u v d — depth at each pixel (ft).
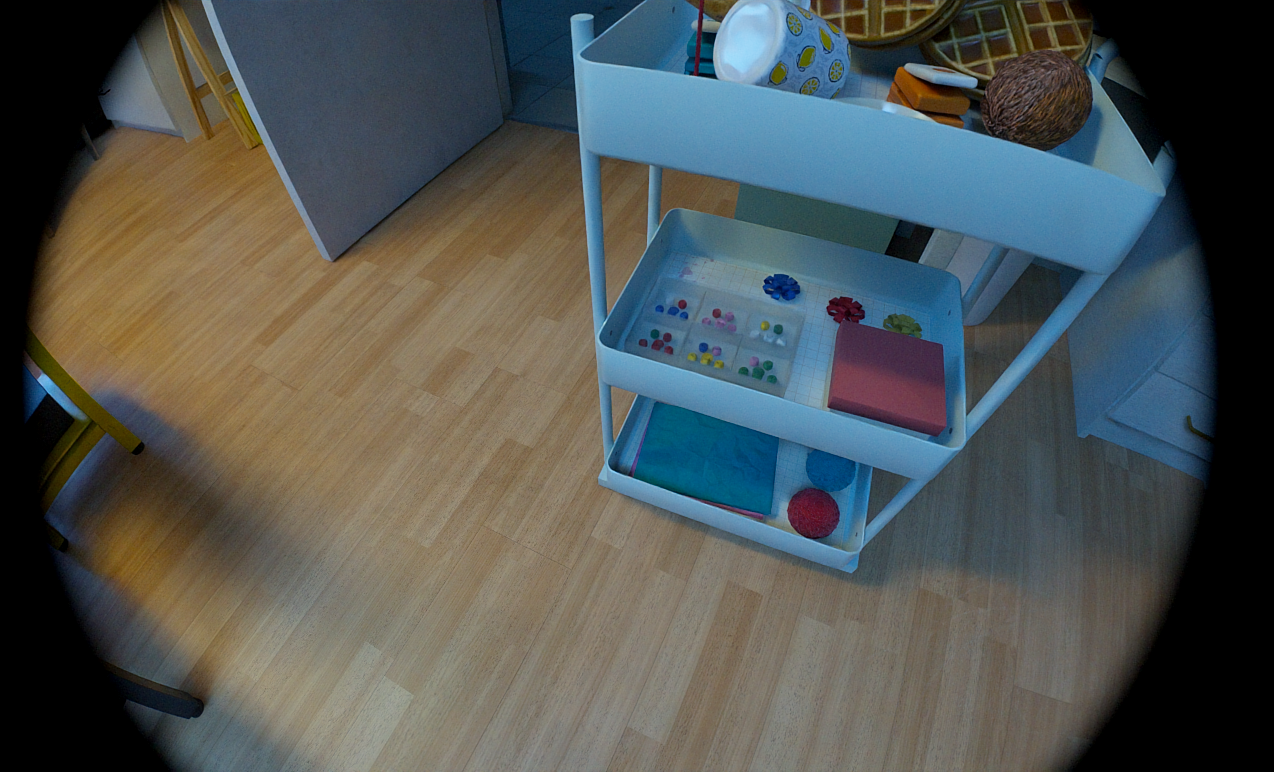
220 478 3.360
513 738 2.458
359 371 3.931
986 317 4.104
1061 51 1.275
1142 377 2.889
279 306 4.406
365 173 4.709
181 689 2.512
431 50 4.851
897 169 1.089
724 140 1.196
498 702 2.562
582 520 3.176
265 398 3.783
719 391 1.911
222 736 2.383
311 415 3.682
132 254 5.019
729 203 5.213
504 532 3.135
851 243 3.962
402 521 3.182
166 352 4.101
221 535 3.105
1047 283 4.475
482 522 3.176
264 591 2.894
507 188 5.444
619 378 2.090
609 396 2.510
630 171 5.609
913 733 2.408
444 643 2.742
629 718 2.514
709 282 2.539
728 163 1.236
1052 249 1.067
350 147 4.447
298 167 4.048
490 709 2.541
